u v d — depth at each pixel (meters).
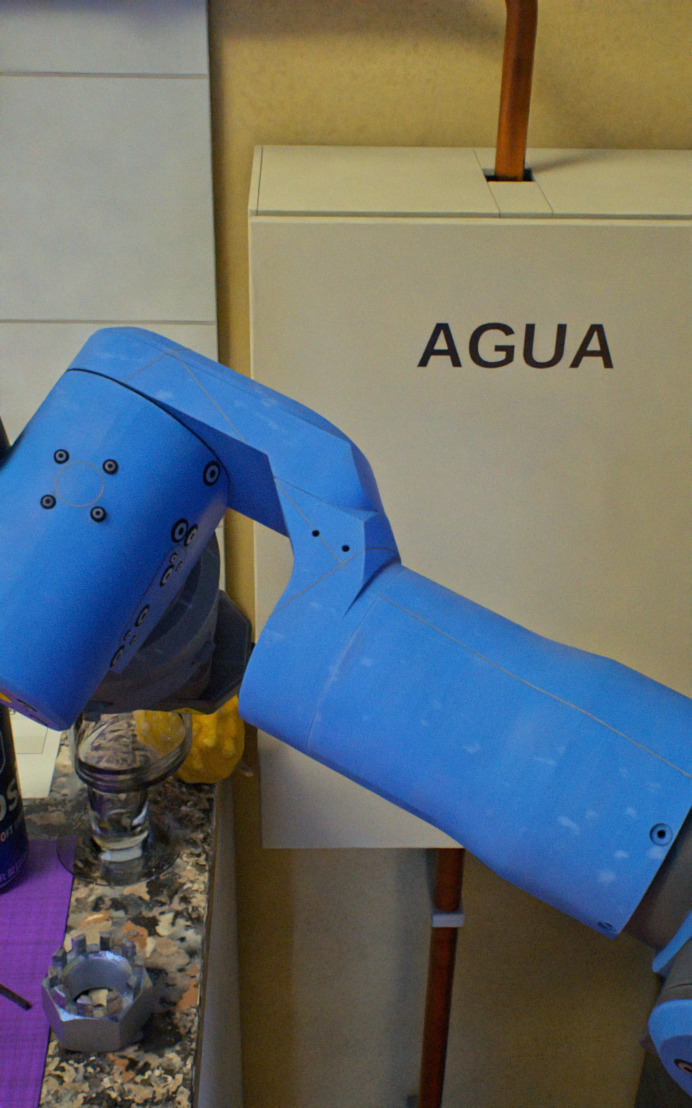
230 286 0.849
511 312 0.712
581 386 0.736
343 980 1.194
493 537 0.786
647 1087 1.214
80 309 0.844
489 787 0.365
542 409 0.743
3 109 0.778
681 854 0.353
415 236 0.689
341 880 1.128
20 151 0.791
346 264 0.696
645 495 0.774
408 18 0.767
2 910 0.701
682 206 0.708
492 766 0.365
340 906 1.144
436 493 0.769
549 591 0.807
